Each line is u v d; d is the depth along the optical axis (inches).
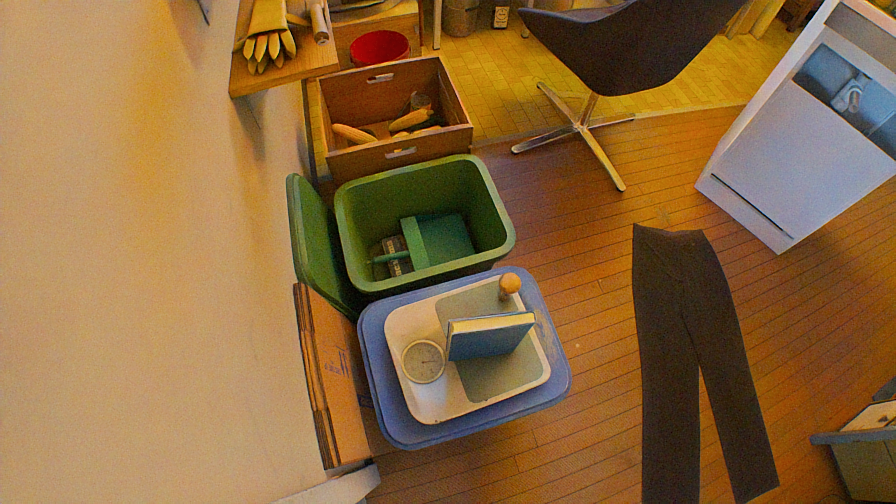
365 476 34.02
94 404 7.66
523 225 56.25
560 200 58.34
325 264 38.46
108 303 9.28
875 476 32.04
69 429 6.62
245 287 20.84
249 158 26.87
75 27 8.95
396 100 54.48
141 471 8.50
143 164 12.58
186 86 17.45
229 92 24.17
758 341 47.91
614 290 51.73
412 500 39.92
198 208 16.90
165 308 12.31
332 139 51.12
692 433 42.44
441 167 45.28
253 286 22.18
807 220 46.75
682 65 42.60
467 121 44.08
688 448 41.65
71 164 8.59
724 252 54.59
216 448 12.84
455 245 50.78
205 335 14.80
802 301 50.63
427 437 31.16
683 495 39.04
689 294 51.10
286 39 24.67
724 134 64.58
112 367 8.76
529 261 53.66
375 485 37.04
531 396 32.75
